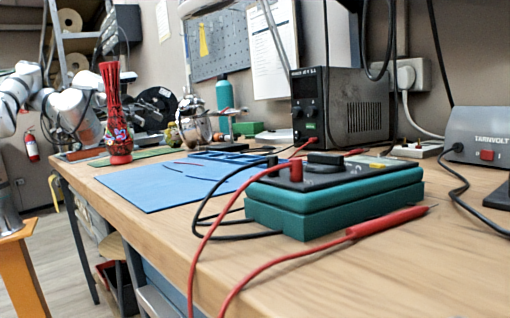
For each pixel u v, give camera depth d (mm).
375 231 227
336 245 207
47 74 3077
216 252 222
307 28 867
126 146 716
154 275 488
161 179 479
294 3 798
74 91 982
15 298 1051
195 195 364
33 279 1088
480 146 413
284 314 151
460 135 433
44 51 3049
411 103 701
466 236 209
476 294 145
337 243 206
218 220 210
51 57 2436
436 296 149
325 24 506
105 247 1051
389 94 740
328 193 224
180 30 1442
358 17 693
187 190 391
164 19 1534
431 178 370
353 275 177
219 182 235
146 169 594
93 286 1890
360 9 690
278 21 864
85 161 961
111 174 593
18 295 1054
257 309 160
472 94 582
